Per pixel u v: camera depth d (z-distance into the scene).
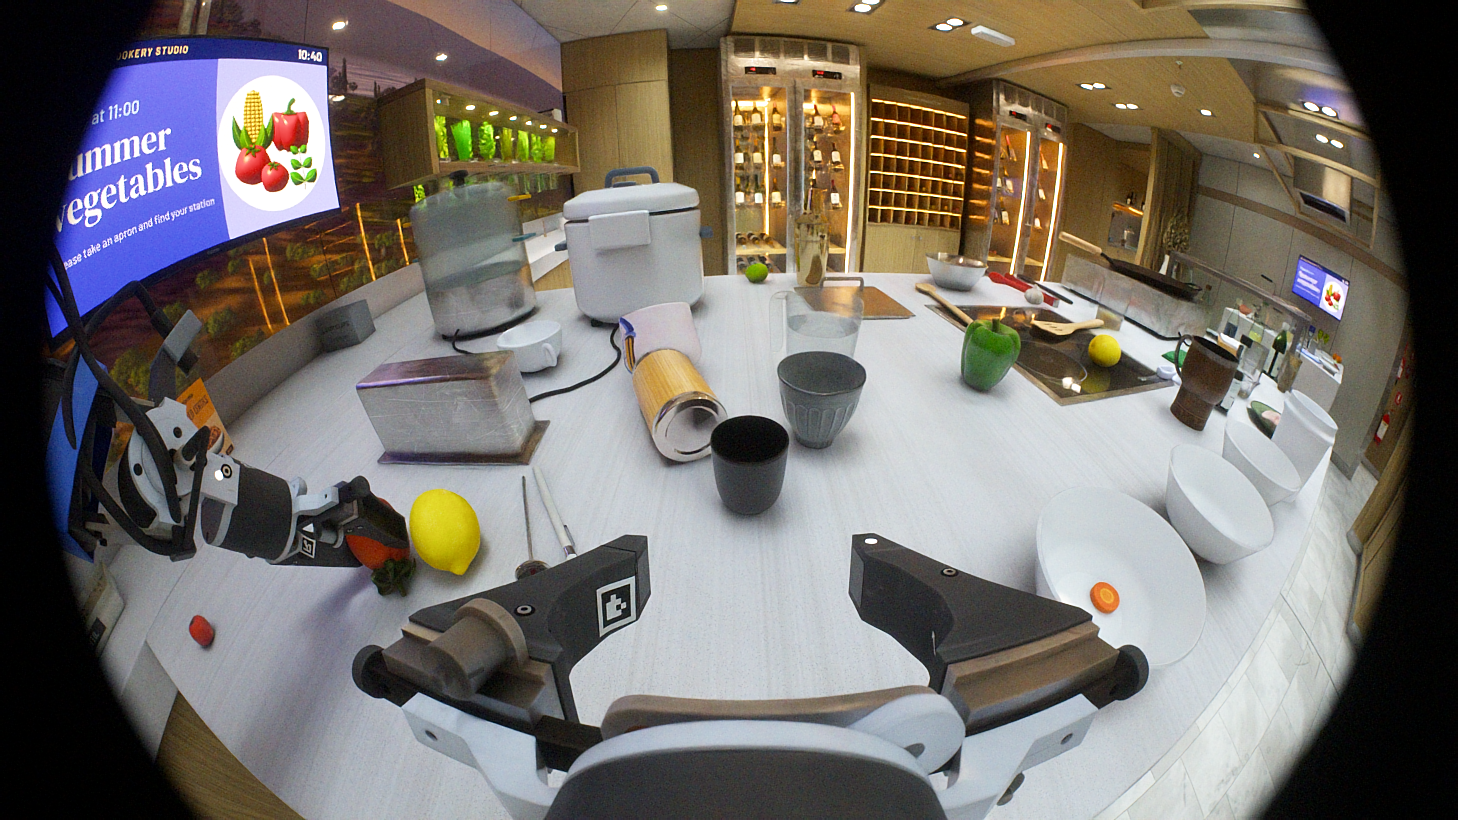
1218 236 2.025
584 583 0.098
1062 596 0.194
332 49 0.496
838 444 0.388
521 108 1.515
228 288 0.391
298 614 0.166
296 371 0.628
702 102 3.209
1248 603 0.100
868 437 0.396
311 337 0.685
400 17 0.716
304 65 0.322
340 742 0.098
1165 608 0.132
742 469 0.269
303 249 0.627
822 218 0.826
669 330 0.452
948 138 3.268
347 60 0.576
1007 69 2.100
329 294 0.750
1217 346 0.305
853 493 0.326
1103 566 0.198
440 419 0.343
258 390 0.498
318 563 0.177
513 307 0.726
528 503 0.321
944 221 3.685
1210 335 0.861
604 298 0.652
